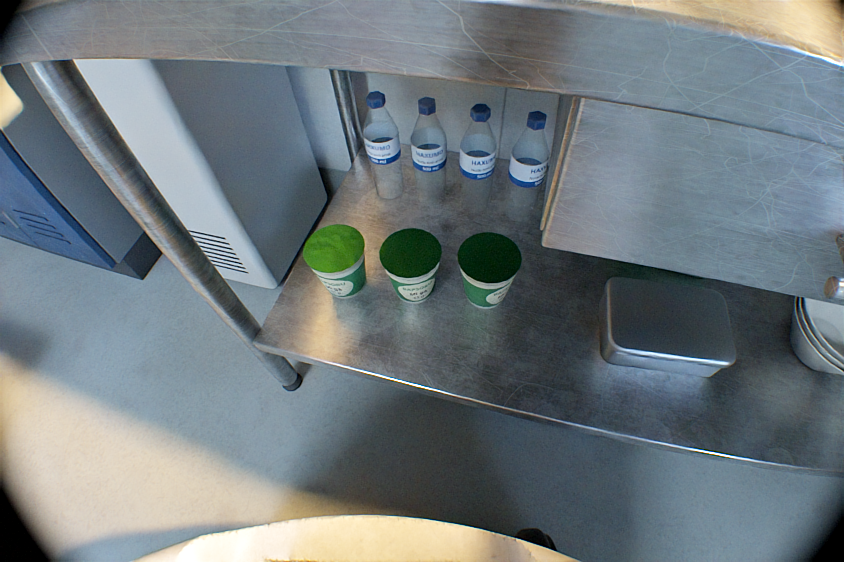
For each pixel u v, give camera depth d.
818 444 0.532
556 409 0.594
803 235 0.213
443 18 0.161
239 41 0.192
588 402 0.598
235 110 0.741
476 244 0.650
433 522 0.455
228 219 0.803
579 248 0.275
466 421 0.830
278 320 0.698
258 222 0.882
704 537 0.678
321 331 0.683
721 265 0.250
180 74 0.600
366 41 0.177
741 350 0.630
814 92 0.138
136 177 0.406
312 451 0.806
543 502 0.737
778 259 0.232
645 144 0.202
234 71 0.714
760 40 0.132
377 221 0.820
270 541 0.445
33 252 1.145
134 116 0.625
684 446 0.552
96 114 0.347
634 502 0.725
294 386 0.877
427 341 0.665
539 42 0.158
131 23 0.197
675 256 0.256
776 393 0.584
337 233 0.674
